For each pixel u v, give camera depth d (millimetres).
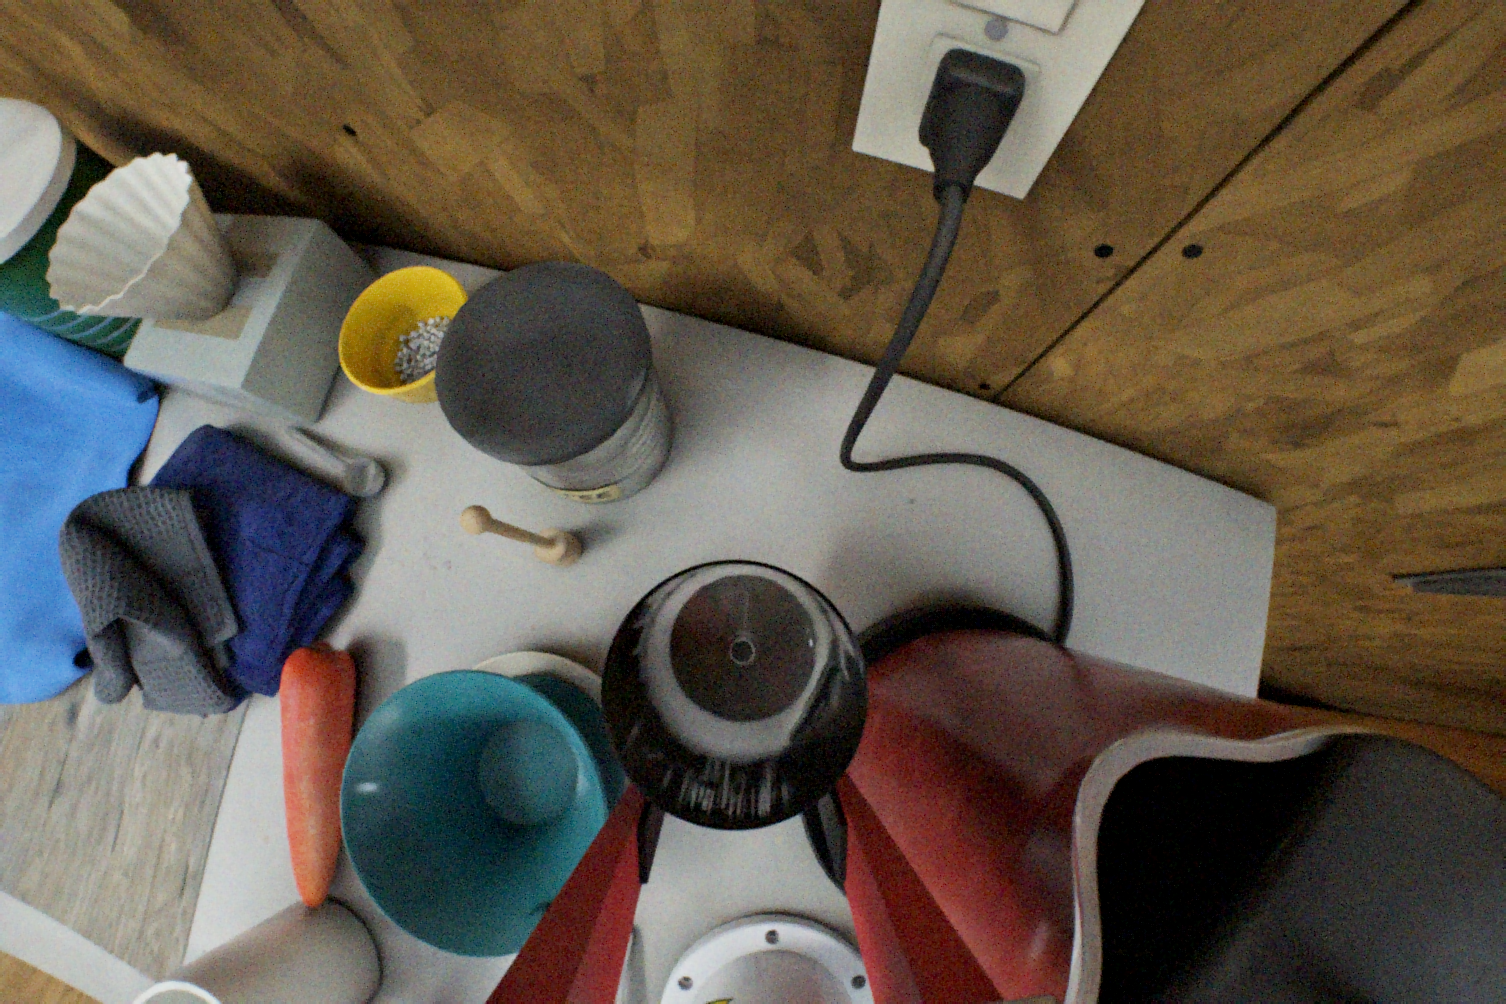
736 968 240
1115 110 134
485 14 161
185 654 245
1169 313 202
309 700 249
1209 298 185
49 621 281
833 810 114
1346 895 63
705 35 154
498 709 247
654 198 242
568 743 262
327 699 255
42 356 268
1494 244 114
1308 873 66
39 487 301
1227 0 94
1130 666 149
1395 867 63
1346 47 92
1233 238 156
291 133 248
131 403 301
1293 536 341
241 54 193
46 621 280
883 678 228
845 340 314
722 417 314
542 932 71
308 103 222
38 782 275
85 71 221
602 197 251
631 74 176
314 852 247
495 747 263
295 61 194
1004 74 125
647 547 301
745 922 256
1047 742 115
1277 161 123
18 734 281
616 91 186
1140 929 173
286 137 252
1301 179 124
